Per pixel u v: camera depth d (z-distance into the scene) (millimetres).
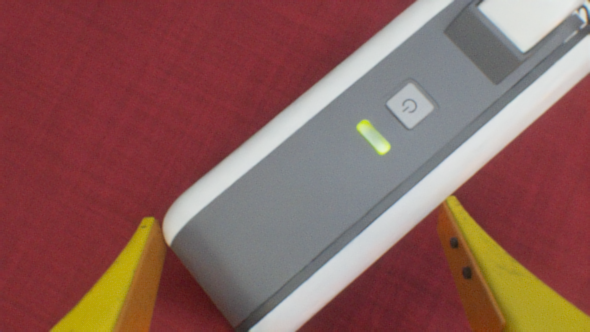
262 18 269
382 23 266
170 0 272
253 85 262
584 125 253
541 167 250
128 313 130
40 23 272
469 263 137
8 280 247
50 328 242
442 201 160
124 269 140
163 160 256
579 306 237
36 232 251
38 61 267
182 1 272
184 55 266
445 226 158
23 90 265
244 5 270
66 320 124
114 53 267
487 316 126
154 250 155
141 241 150
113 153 257
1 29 272
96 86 264
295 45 265
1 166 257
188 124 259
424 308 239
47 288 245
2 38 271
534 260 241
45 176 256
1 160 258
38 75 266
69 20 271
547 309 118
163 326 240
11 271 247
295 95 260
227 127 258
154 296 152
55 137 259
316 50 264
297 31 267
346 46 264
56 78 265
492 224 245
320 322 239
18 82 266
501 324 117
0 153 259
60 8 273
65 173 256
